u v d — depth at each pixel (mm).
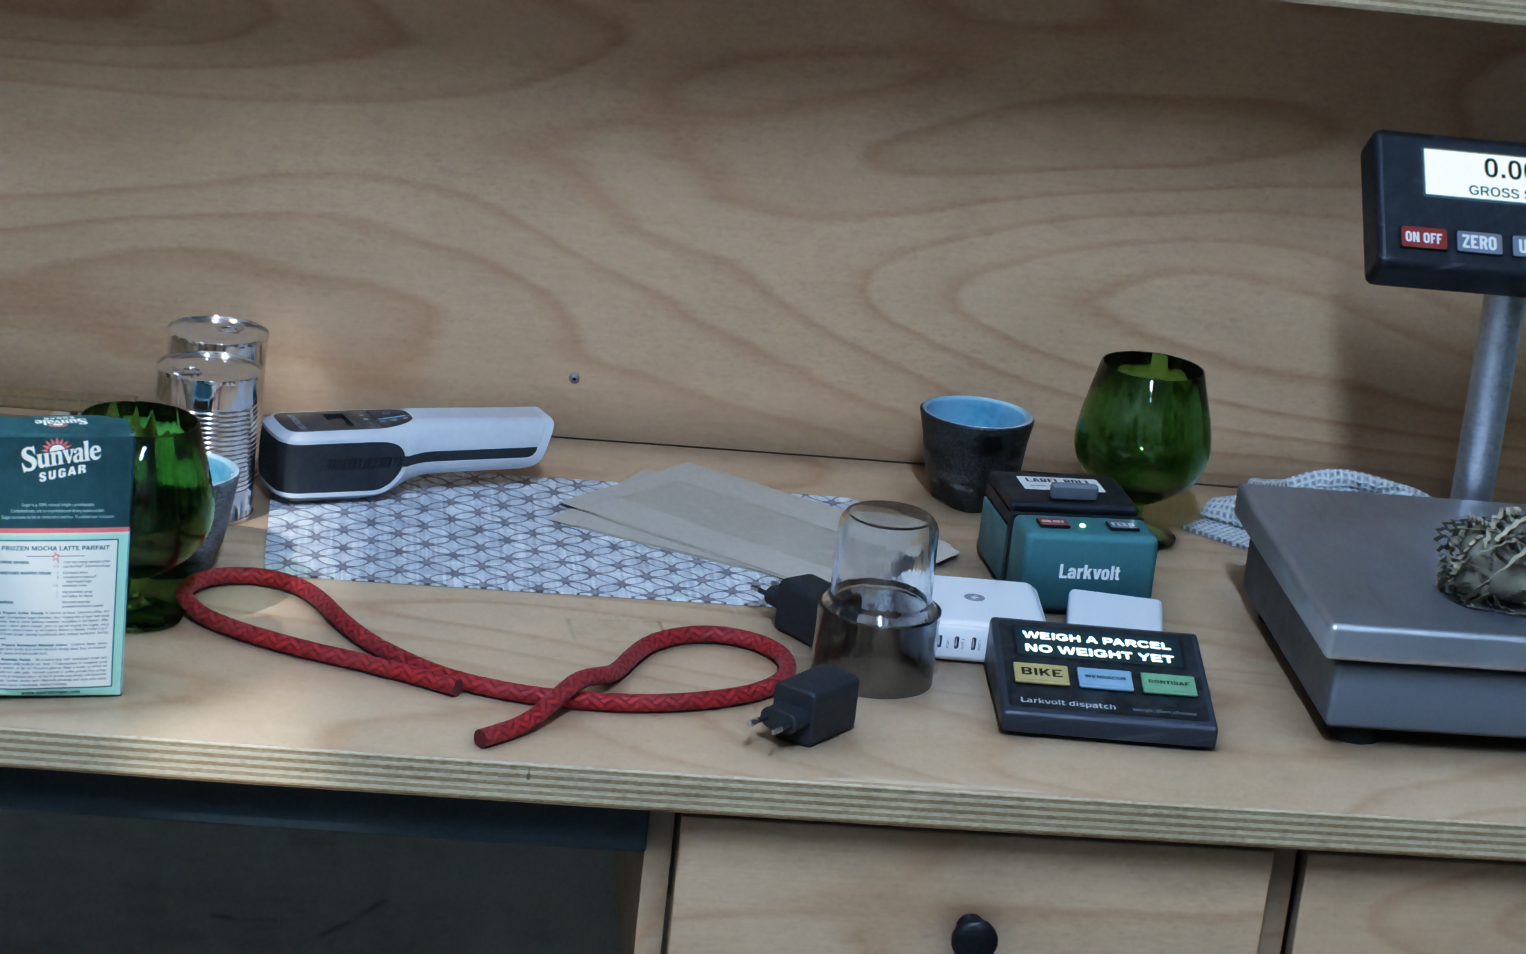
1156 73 2808
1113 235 2847
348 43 2753
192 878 3003
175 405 2551
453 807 2253
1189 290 2867
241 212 2789
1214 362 2887
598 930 3046
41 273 2792
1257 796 2286
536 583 2529
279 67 2755
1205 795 2279
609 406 2861
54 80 2745
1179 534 2788
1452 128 2840
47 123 2755
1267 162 2838
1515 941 2337
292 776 2211
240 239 2795
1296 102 2824
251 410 2571
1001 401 2826
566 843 2266
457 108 2776
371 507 2650
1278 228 2856
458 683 2310
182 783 2234
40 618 2215
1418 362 2900
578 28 2763
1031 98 2807
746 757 2264
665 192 2809
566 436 2866
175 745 2199
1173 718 2350
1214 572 2708
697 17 2767
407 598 2477
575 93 2779
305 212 2793
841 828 2274
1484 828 2284
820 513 2727
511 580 2529
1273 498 2592
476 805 2253
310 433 2621
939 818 2253
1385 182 2569
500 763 2219
